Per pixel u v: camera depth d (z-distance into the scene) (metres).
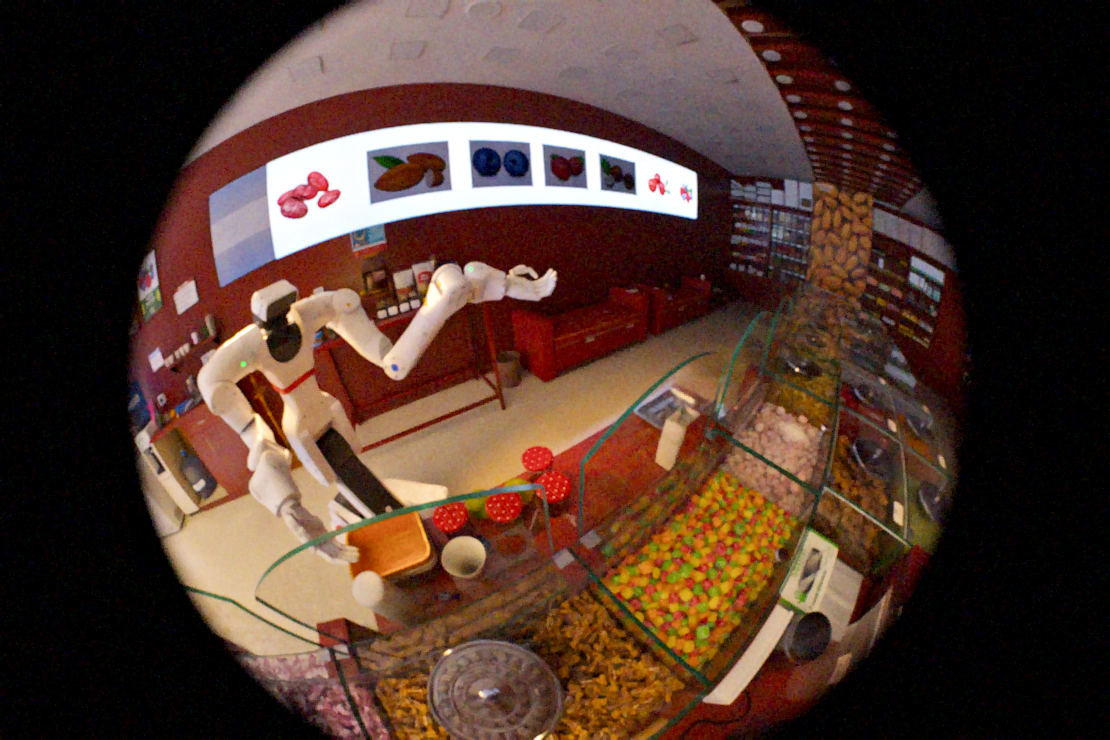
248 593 0.537
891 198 1.104
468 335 2.373
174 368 0.677
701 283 3.647
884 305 2.108
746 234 4.394
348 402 1.919
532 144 1.937
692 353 2.839
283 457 0.394
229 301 1.010
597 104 1.956
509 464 1.682
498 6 0.475
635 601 0.321
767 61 0.517
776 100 0.938
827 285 3.058
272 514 1.114
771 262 3.969
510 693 0.160
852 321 1.165
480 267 0.689
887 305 2.044
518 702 0.150
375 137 1.234
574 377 2.553
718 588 0.298
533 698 0.156
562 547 0.356
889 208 1.382
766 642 0.166
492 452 1.780
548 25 0.697
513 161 1.936
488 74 1.260
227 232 0.797
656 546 0.404
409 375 2.232
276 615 0.534
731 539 0.365
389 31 0.443
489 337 1.857
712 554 0.347
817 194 2.491
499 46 0.893
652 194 2.966
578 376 2.564
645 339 3.081
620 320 2.697
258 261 1.090
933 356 1.228
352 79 0.747
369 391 2.053
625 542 0.369
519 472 1.621
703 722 0.124
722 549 0.336
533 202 2.222
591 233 2.720
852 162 1.136
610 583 0.360
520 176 2.038
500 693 0.158
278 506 0.298
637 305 2.875
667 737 0.120
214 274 0.834
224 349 0.310
